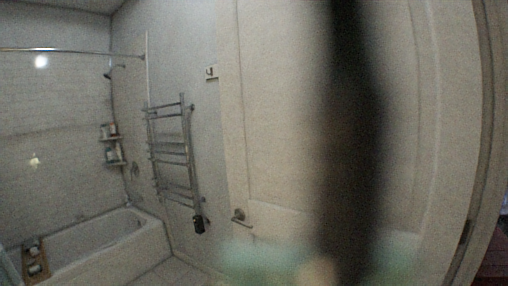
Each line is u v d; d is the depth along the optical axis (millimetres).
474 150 335
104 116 1896
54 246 1282
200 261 1616
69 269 963
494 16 258
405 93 431
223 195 1296
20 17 971
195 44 1202
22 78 1103
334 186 57
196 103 1277
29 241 1065
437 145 398
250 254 98
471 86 319
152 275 1527
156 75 1463
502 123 300
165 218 1746
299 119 640
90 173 1761
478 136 324
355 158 54
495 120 310
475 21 275
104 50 1815
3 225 936
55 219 1388
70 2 1284
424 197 438
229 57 777
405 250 81
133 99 1690
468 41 300
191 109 1298
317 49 57
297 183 684
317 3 52
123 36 1694
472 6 269
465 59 315
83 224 1591
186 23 1215
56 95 1416
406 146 451
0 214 928
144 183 1834
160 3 1329
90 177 1759
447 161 383
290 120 661
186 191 1497
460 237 393
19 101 1105
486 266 458
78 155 1648
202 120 1273
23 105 1141
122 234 1929
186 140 1250
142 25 1490
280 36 624
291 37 601
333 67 54
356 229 58
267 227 805
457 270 392
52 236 1293
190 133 1353
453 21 311
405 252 80
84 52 1072
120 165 2082
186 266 1686
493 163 324
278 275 91
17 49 674
